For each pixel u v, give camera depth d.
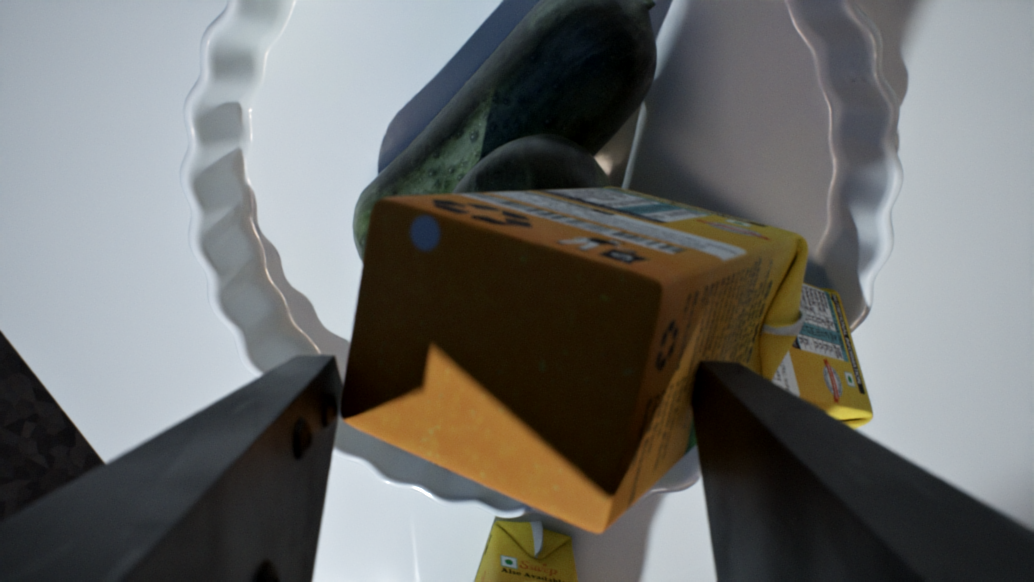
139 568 0.070
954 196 0.367
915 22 0.345
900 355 0.392
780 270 0.197
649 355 0.123
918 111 0.356
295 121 0.360
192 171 0.339
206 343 0.404
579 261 0.126
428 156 0.322
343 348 0.394
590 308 0.125
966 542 0.077
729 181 0.361
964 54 0.348
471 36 0.346
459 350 0.137
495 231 0.132
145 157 0.375
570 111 0.306
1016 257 0.375
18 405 1.231
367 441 0.385
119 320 0.401
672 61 0.346
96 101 0.368
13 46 0.362
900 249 0.376
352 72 0.352
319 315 0.389
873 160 0.335
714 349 0.159
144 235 0.387
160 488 0.086
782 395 0.127
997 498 0.415
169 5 0.354
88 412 0.418
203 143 0.336
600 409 0.127
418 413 0.142
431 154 0.321
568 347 0.128
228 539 0.092
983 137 0.359
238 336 0.360
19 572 0.068
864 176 0.345
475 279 0.134
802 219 0.366
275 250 0.379
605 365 0.126
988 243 0.374
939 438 0.406
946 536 0.078
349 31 0.347
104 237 0.388
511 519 0.429
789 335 0.204
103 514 0.080
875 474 0.094
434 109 0.356
